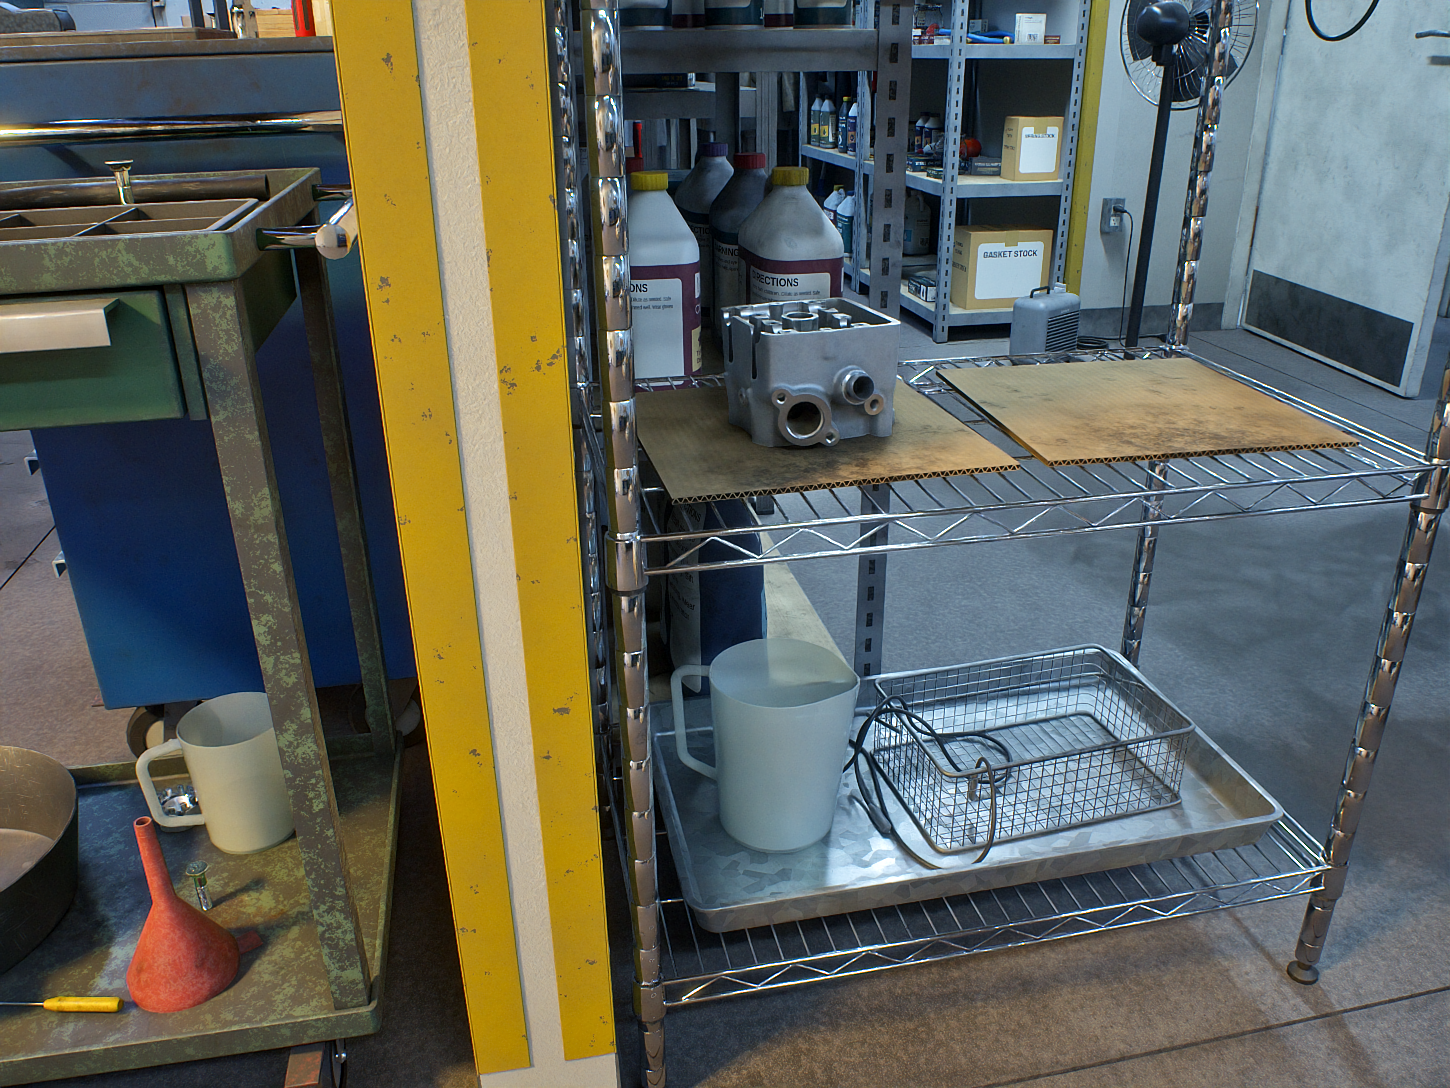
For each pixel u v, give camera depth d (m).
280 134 1.166
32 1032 0.985
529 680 0.833
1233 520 2.378
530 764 0.865
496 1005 0.951
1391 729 1.640
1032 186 3.672
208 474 1.352
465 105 0.672
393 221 0.688
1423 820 1.443
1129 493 0.899
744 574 1.441
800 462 0.953
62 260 0.694
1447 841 1.403
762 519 2.408
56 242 0.690
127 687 1.437
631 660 0.863
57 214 0.856
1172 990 1.189
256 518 0.792
